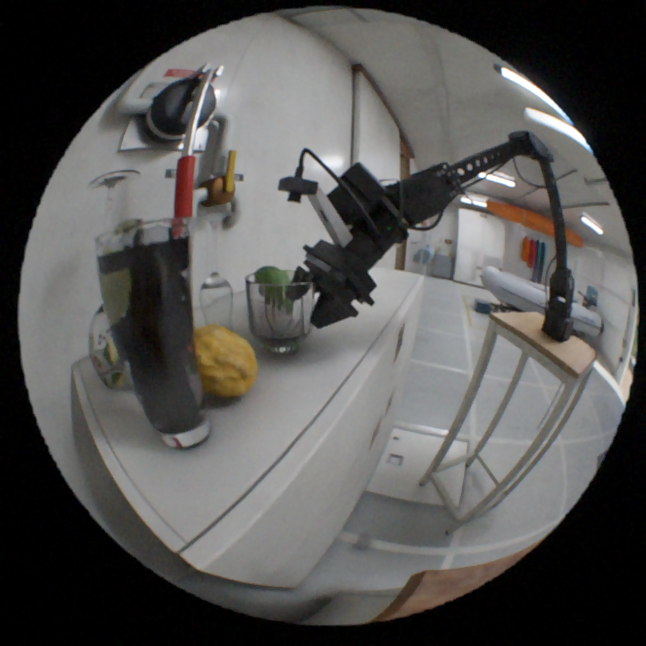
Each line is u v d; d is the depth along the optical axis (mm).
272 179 556
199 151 333
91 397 150
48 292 124
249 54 257
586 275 2620
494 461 936
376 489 913
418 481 932
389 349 378
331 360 297
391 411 758
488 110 754
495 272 3077
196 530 79
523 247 4688
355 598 153
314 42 391
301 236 745
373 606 73
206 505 102
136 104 119
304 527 199
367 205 284
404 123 1459
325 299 283
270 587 339
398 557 515
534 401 1353
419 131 1560
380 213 297
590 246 2247
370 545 603
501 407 812
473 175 288
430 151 2033
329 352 315
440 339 2505
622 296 997
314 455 170
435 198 273
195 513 92
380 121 1079
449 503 660
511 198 2805
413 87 831
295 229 708
